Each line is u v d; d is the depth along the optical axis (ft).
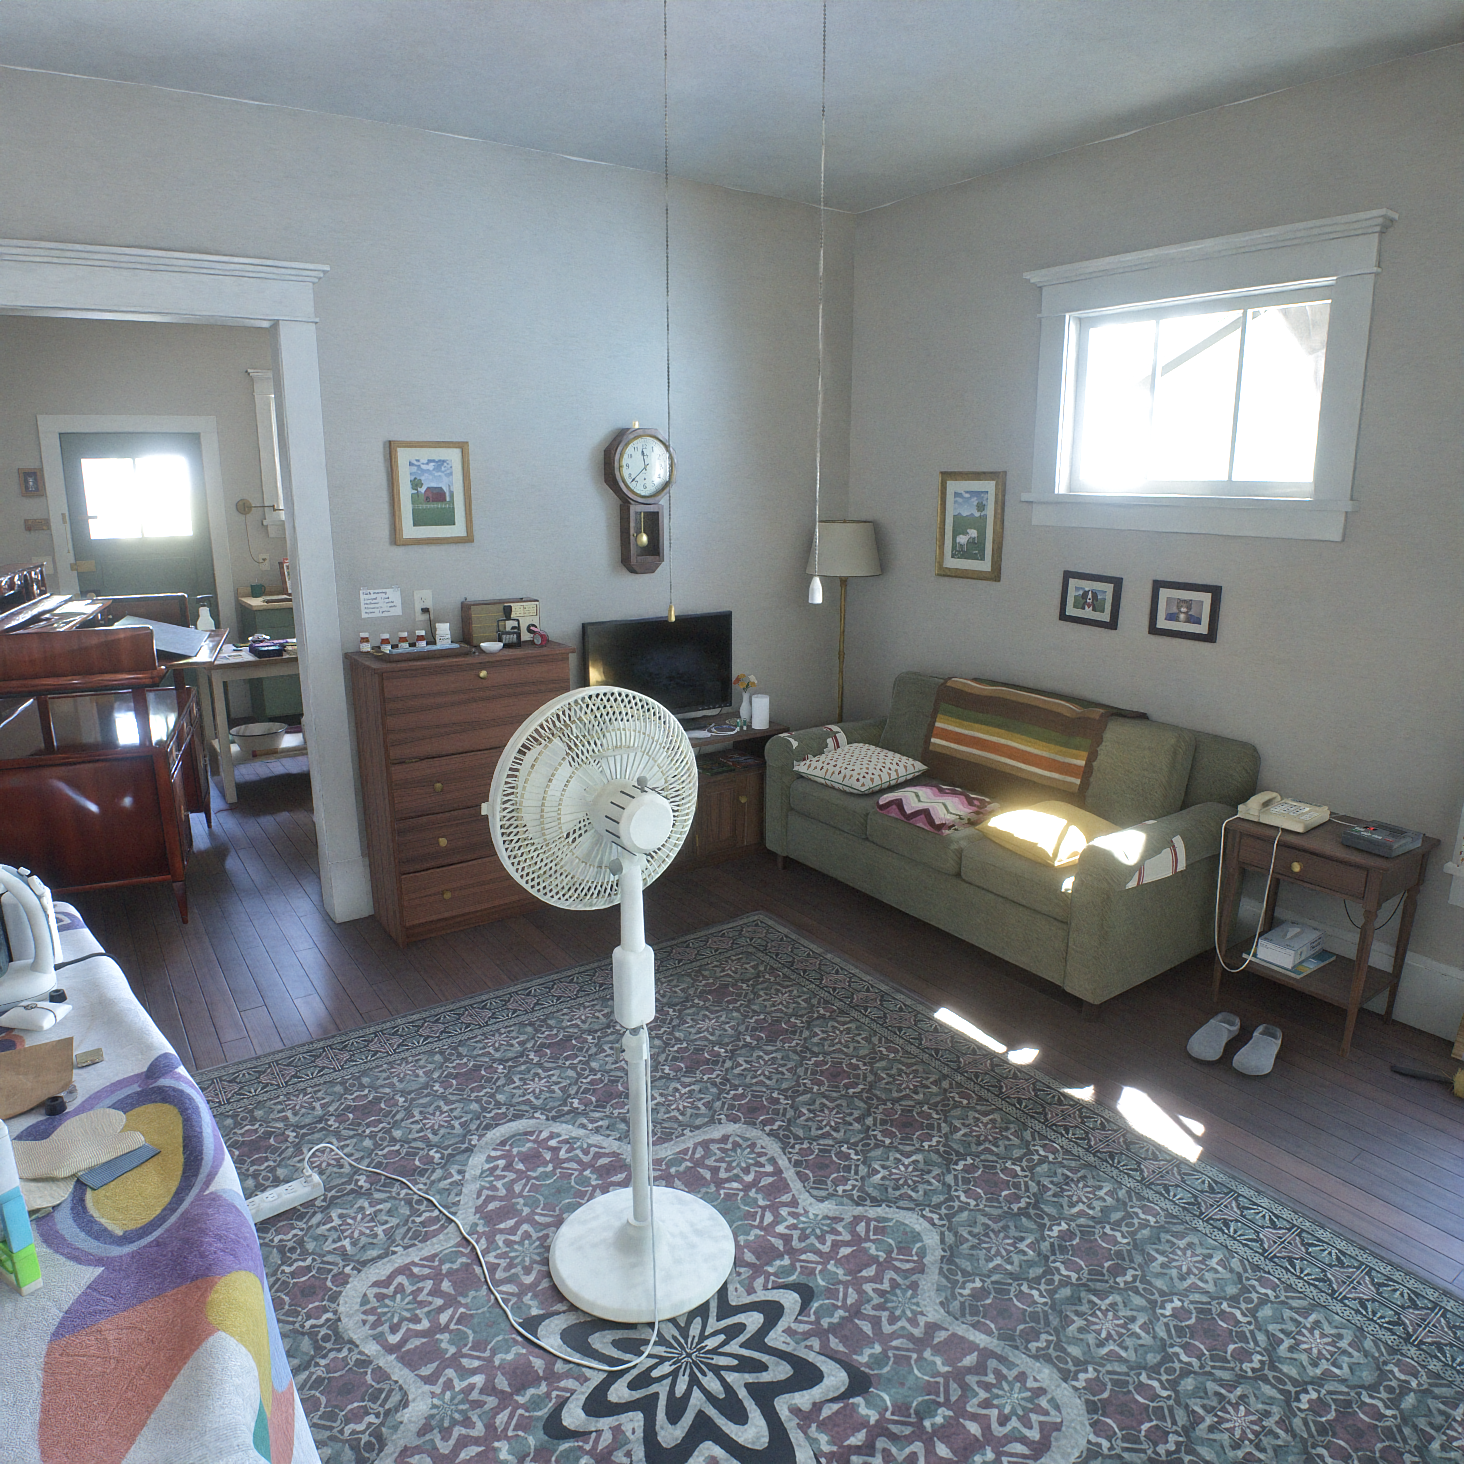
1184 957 10.833
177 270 10.061
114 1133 3.761
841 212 14.879
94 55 8.863
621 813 5.993
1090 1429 5.651
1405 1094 8.873
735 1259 7.039
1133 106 10.436
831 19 8.575
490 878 12.273
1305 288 10.128
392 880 11.772
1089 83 9.861
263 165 10.414
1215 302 10.953
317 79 9.722
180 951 11.718
